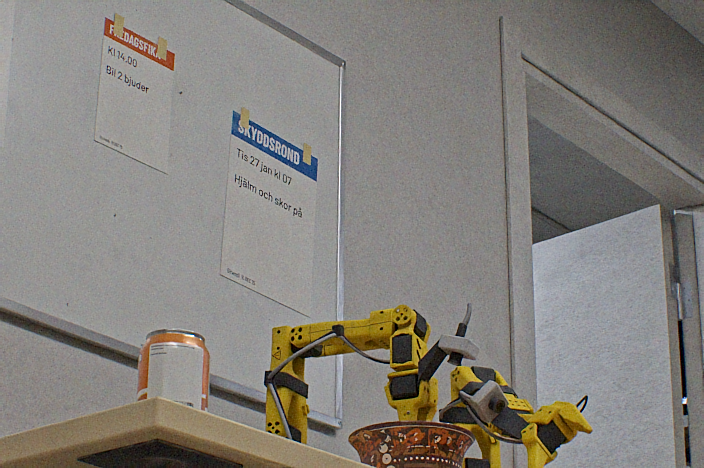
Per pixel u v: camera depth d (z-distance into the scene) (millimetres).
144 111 2484
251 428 1359
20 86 2294
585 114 3636
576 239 4246
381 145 2974
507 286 3187
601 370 4062
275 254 2642
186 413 1303
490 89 3326
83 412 2249
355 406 2725
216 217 2555
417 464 1668
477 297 3094
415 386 1857
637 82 3875
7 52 2287
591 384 4070
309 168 2769
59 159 2320
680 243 4091
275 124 2729
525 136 3388
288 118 2761
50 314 2232
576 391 4095
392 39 3092
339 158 2839
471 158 3202
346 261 2806
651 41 4000
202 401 1466
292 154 2742
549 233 6676
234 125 2643
